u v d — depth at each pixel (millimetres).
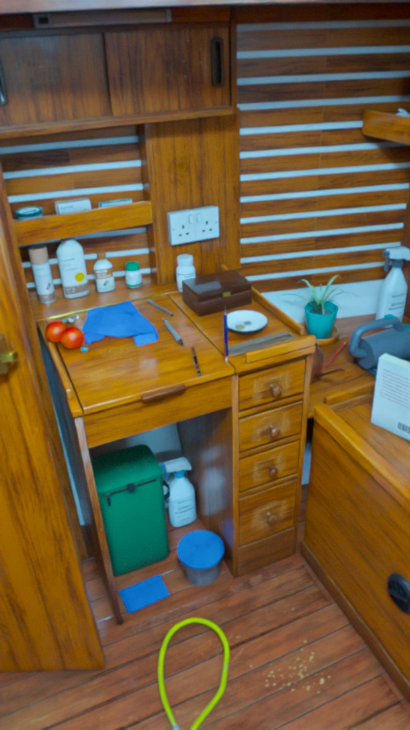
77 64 1204
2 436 996
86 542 1777
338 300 1875
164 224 1554
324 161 1614
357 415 1408
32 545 1151
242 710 1317
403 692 1324
